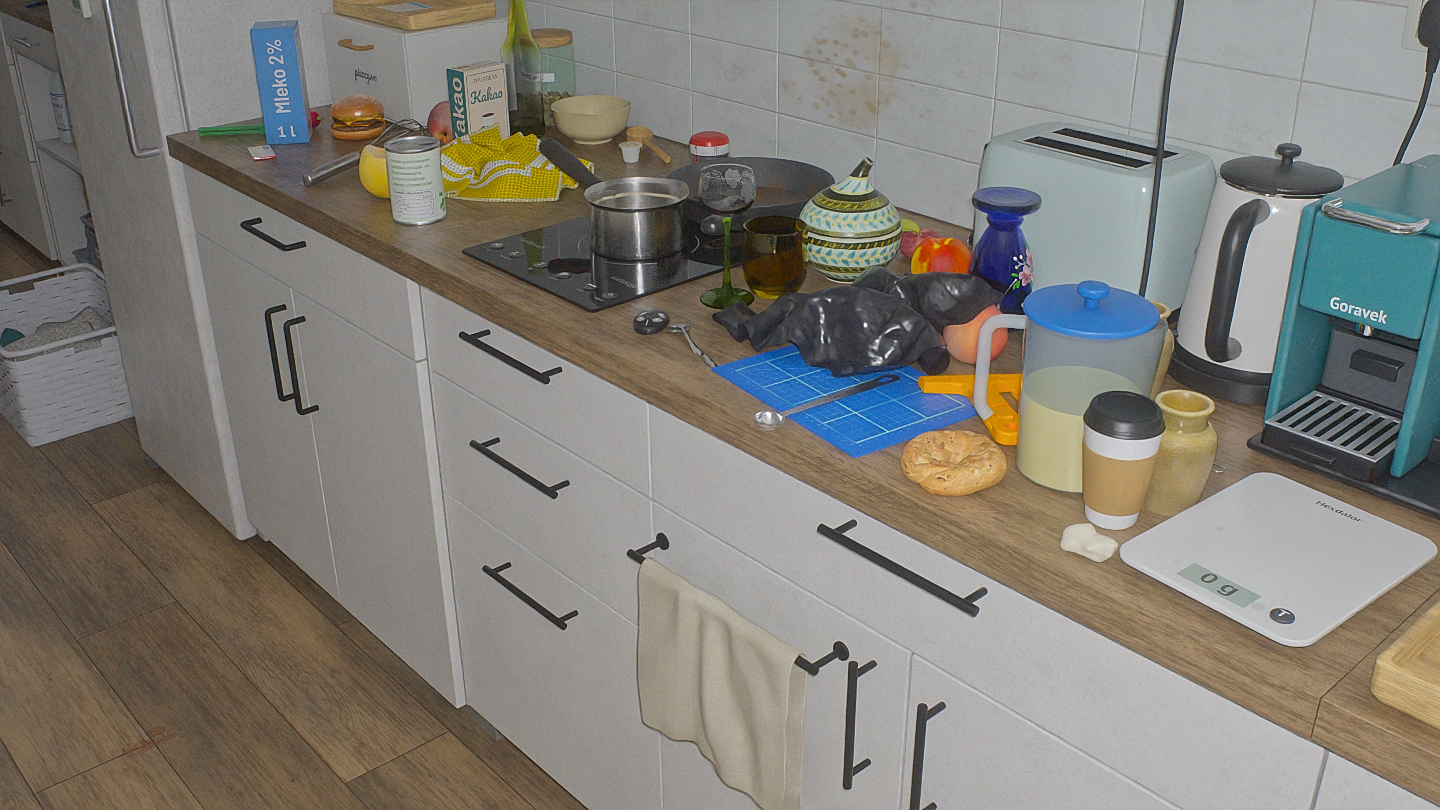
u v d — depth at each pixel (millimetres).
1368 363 1231
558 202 1971
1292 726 958
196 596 2651
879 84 1885
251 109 2462
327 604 2624
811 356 1429
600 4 2305
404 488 2068
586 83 2403
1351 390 1268
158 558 2777
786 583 1434
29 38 3726
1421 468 1196
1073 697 1168
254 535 2764
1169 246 1460
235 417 2577
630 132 2228
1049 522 1151
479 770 2194
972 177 1810
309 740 2262
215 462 2700
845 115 1952
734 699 1491
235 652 2485
